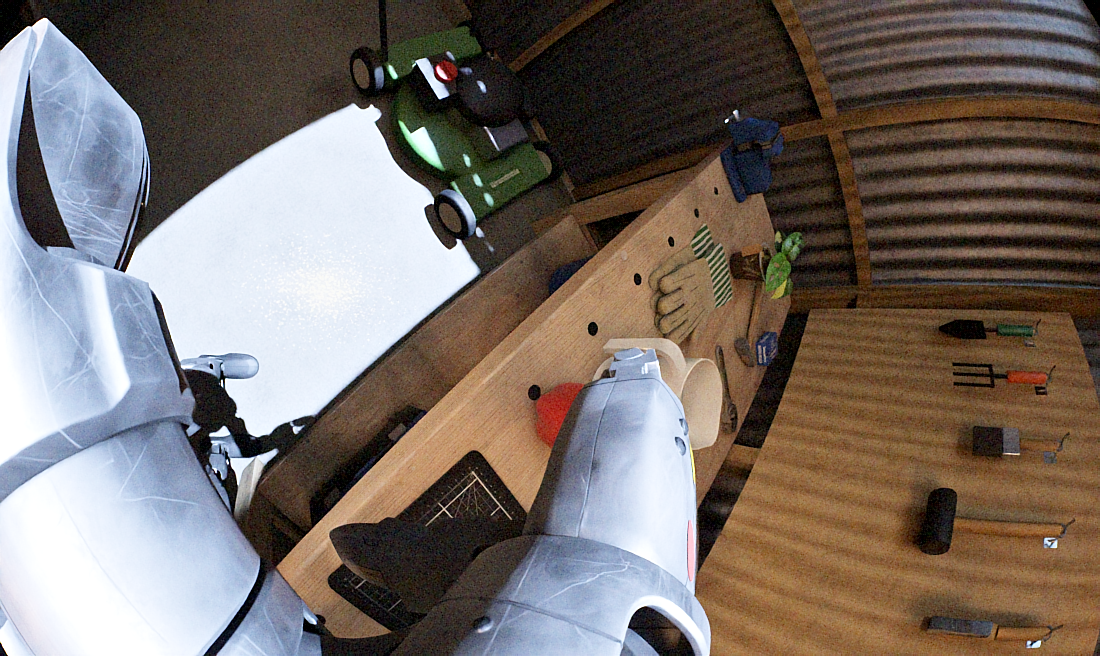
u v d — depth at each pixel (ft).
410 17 3.556
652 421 0.327
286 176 2.990
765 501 2.135
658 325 1.929
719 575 1.901
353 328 3.570
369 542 0.366
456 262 4.289
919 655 0.790
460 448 1.263
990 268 2.044
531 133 4.617
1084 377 0.734
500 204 4.166
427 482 1.184
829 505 1.834
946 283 2.535
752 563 1.847
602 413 0.358
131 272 2.001
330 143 3.239
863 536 1.538
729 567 1.909
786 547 1.801
